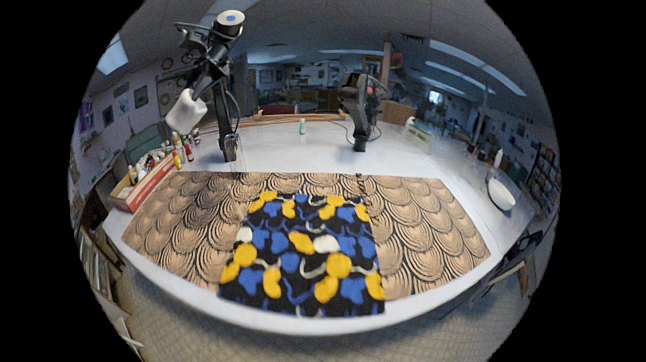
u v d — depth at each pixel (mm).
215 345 403
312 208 421
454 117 6103
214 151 728
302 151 722
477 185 558
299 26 1931
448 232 334
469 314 408
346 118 1366
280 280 256
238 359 372
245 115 4793
